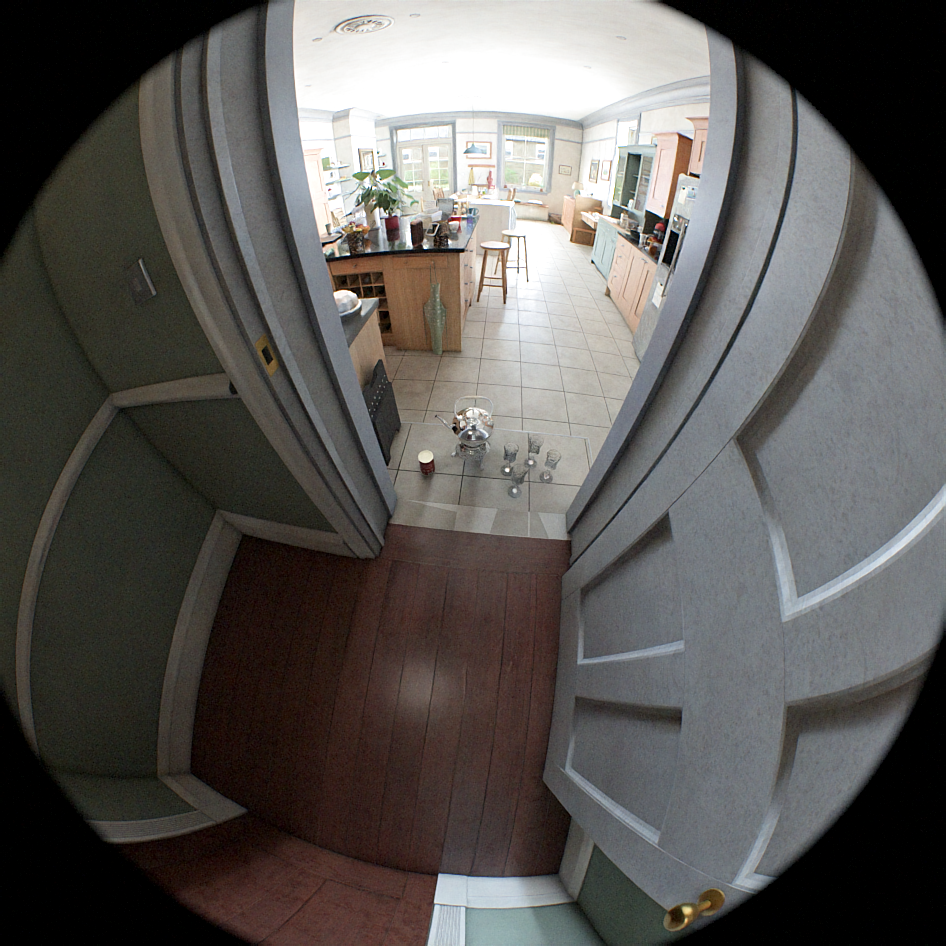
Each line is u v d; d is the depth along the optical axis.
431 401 2.180
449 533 1.369
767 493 0.268
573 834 0.567
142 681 0.589
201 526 1.080
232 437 0.692
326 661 1.043
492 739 0.880
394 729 0.902
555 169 5.404
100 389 0.508
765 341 0.251
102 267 0.229
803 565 0.188
